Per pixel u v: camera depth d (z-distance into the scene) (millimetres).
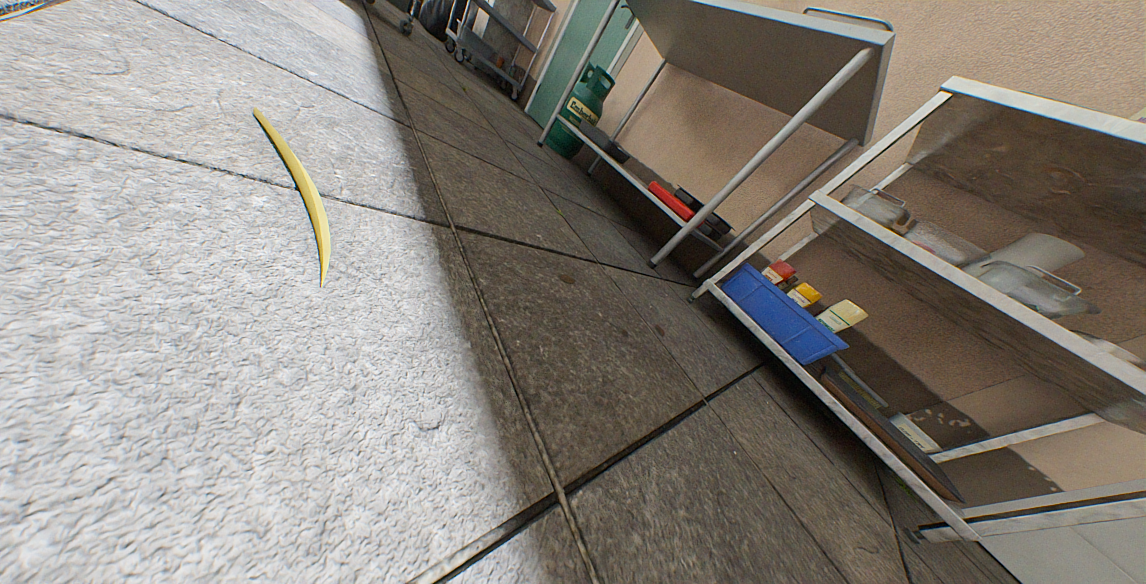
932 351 976
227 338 211
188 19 491
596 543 259
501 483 249
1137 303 739
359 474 200
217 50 478
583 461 313
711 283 1054
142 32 401
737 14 950
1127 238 683
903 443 872
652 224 1796
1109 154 563
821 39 803
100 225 216
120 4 418
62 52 304
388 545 183
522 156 1279
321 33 867
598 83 1804
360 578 167
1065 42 826
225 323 217
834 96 966
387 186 479
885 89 1084
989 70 918
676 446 428
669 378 568
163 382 178
